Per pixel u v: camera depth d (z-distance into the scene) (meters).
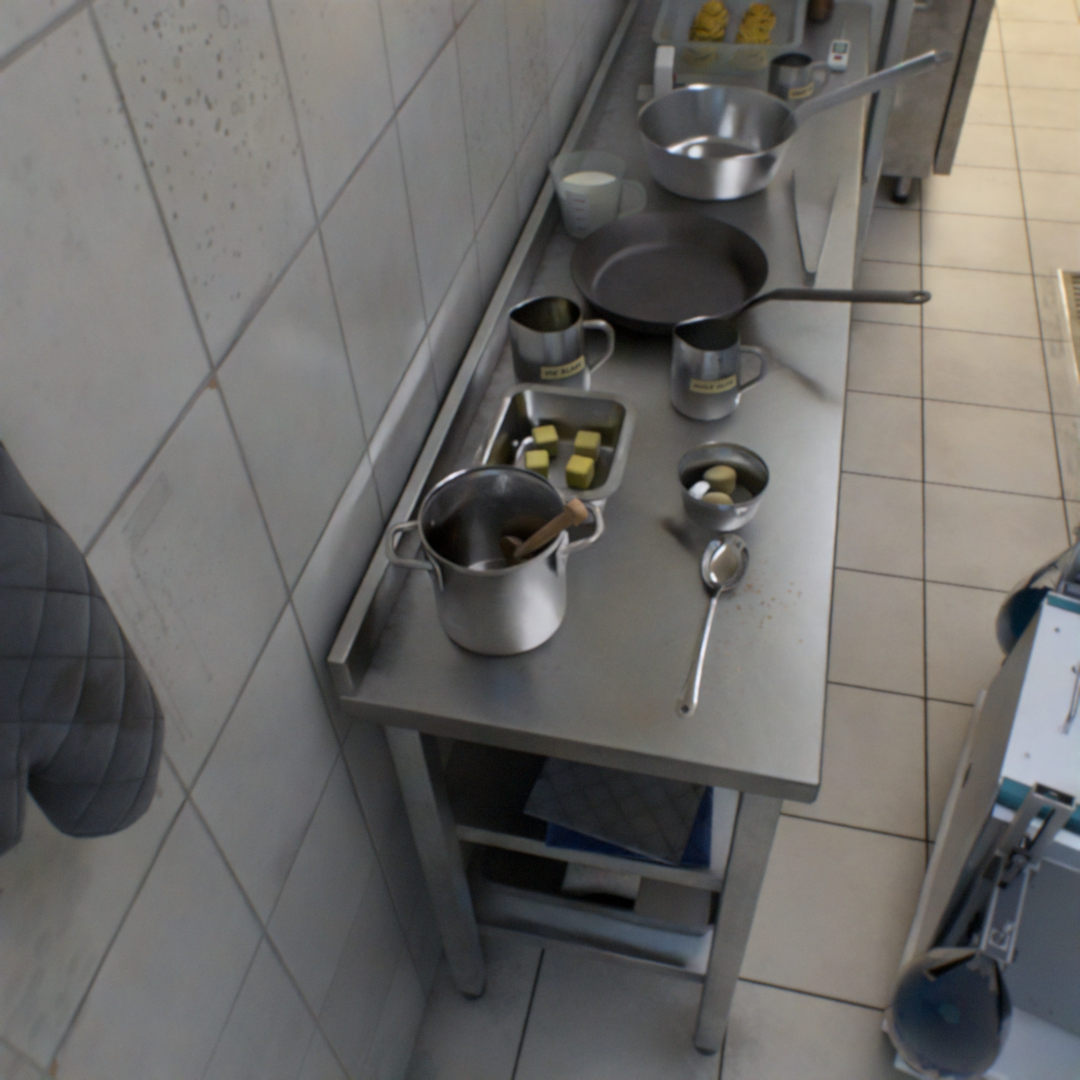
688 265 1.491
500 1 1.283
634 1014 1.627
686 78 1.912
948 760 1.905
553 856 1.307
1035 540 2.257
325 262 0.900
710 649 1.036
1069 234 3.056
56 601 0.494
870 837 1.810
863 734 1.949
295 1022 1.092
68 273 0.578
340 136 0.894
